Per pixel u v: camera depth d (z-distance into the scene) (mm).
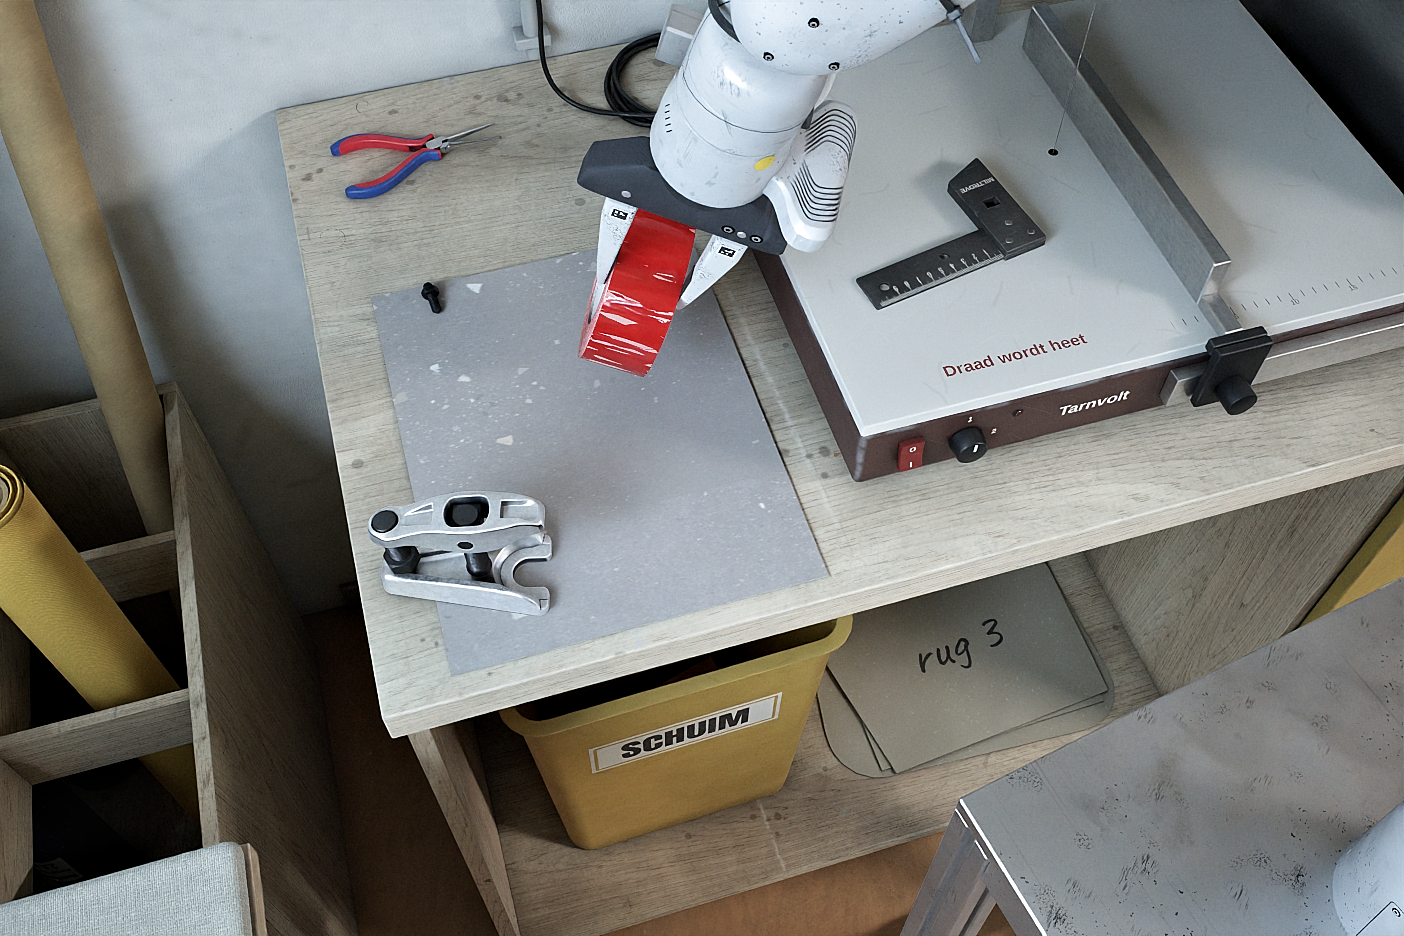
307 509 1760
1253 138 1103
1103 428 1039
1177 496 1003
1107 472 1015
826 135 738
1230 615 1560
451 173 1200
